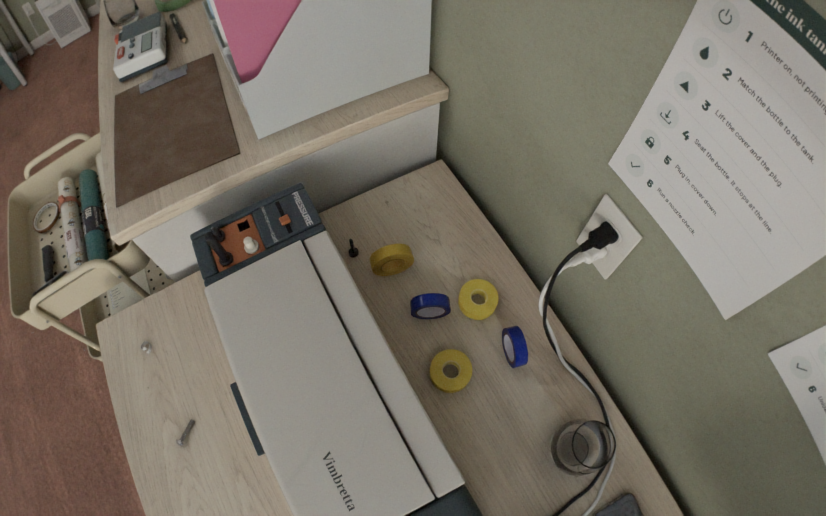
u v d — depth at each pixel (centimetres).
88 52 236.8
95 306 109.0
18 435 125.5
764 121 26.2
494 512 56.4
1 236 168.6
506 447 60.7
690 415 49.0
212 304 55.6
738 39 24.9
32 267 82.4
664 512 54.4
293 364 51.7
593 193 51.3
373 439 47.5
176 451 60.2
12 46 236.1
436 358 65.3
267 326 54.0
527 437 61.2
